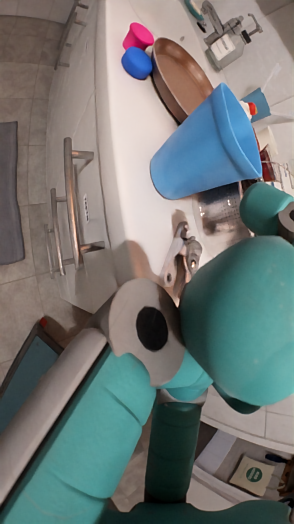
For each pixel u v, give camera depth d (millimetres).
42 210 741
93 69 206
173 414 61
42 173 743
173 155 144
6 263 580
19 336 588
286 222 67
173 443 57
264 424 535
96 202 225
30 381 401
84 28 245
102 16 152
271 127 415
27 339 551
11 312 579
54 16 638
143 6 357
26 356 412
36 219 716
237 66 432
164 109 208
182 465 54
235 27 335
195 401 66
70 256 384
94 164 218
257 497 725
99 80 163
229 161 118
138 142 171
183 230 194
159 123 198
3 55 459
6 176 590
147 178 175
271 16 294
